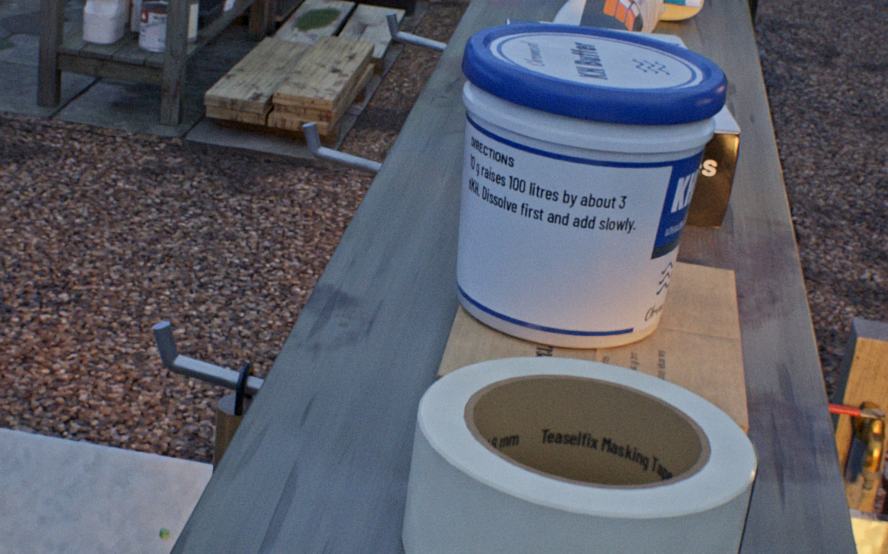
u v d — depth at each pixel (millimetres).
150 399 4274
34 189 5595
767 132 1104
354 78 6673
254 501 586
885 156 7137
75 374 4355
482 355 712
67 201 5508
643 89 681
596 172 689
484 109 704
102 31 6426
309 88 6338
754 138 1087
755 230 917
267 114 6315
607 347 733
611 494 519
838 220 6264
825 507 631
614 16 1141
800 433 687
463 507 527
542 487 518
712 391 705
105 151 6023
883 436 2750
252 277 5095
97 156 5965
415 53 7853
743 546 596
